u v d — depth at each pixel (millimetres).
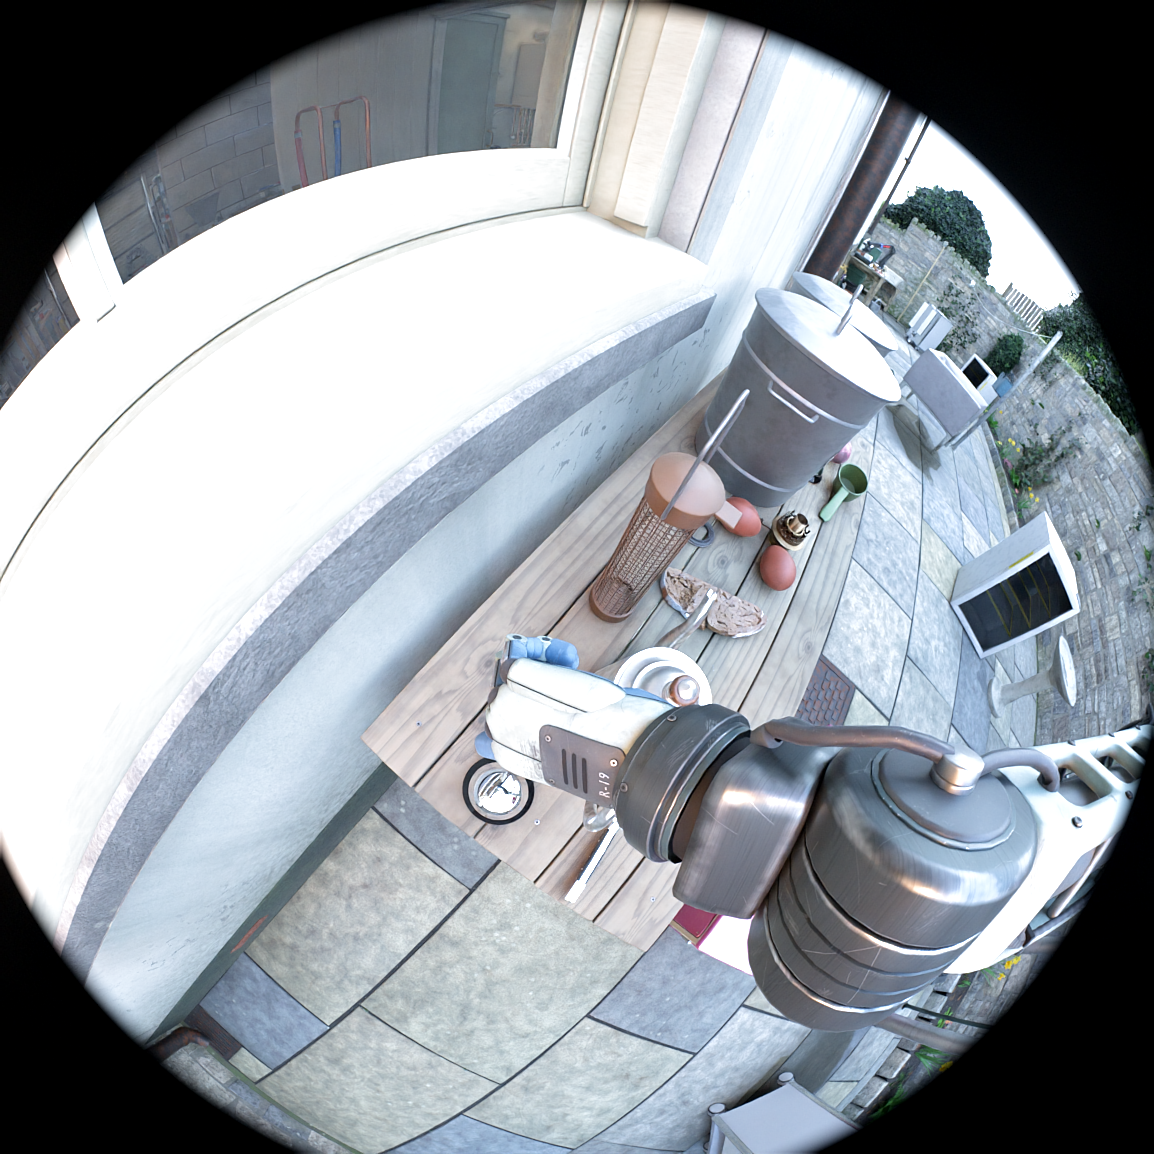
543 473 568
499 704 178
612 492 630
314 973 777
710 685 529
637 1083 709
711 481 307
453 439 266
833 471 762
